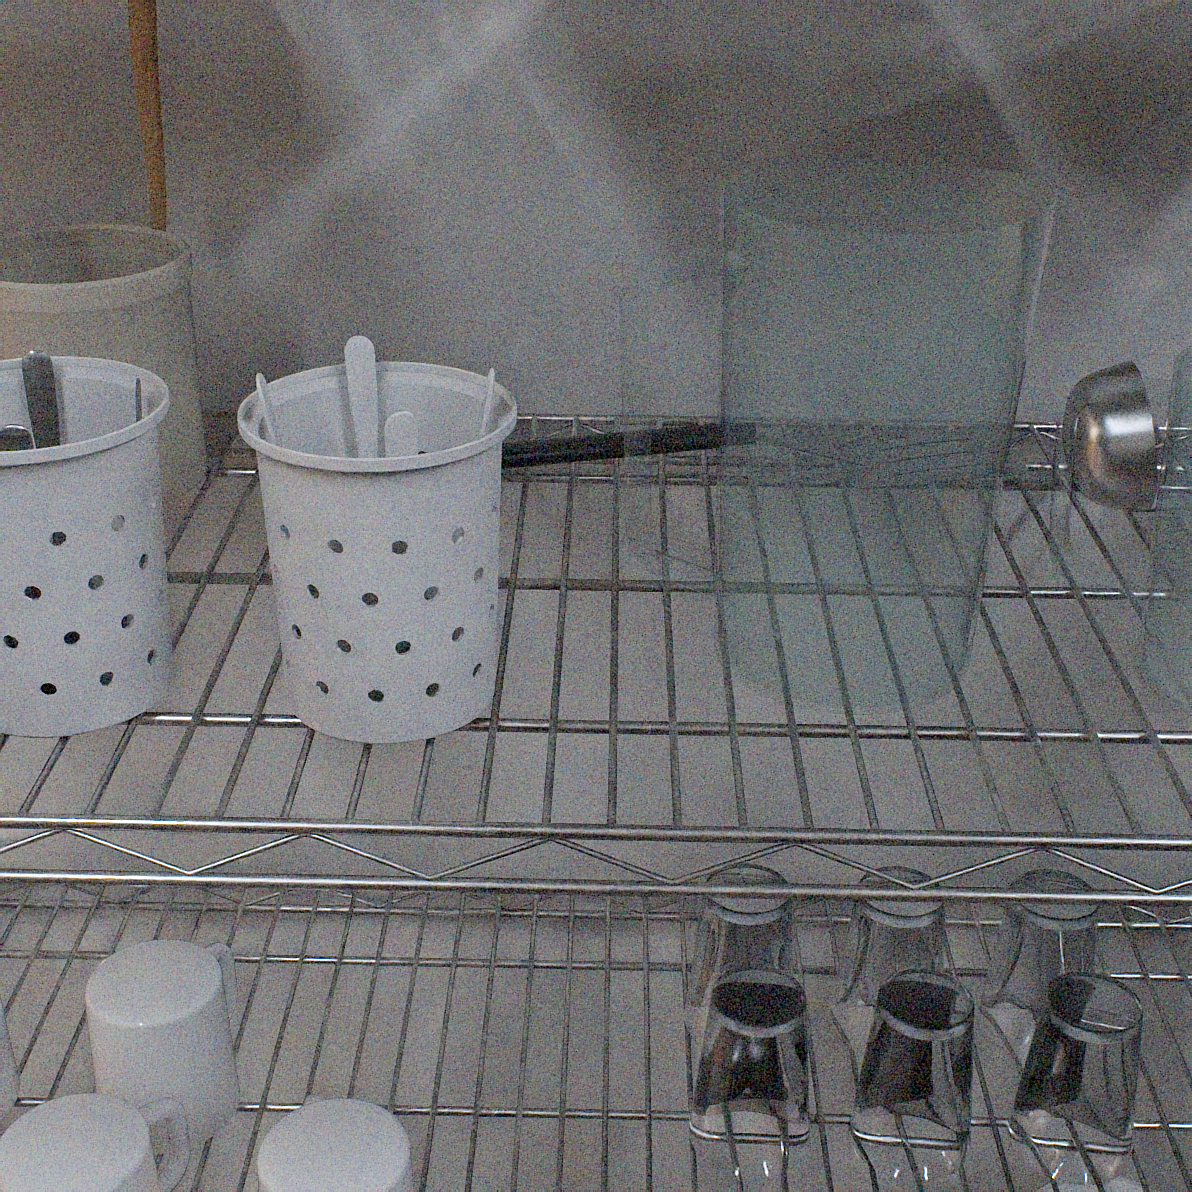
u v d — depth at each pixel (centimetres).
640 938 129.1
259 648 118.3
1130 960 129.2
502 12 99.0
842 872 126.0
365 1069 135.4
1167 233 104.2
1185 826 123.7
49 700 71.3
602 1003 132.0
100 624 70.6
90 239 96.7
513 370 108.9
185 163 103.3
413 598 68.9
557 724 74.1
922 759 71.7
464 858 126.0
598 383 109.2
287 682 73.8
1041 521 93.6
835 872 126.0
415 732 72.0
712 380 108.9
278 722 74.9
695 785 122.8
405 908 124.9
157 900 128.3
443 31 99.6
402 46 100.0
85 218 104.9
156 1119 92.2
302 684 72.2
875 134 101.8
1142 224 104.0
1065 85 100.3
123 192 104.2
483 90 101.0
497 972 130.8
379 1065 135.2
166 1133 99.0
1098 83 100.2
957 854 125.1
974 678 118.4
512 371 108.9
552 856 125.8
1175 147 101.8
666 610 83.6
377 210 104.4
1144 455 89.7
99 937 129.9
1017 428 107.0
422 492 66.8
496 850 125.7
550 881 68.2
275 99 101.5
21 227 105.2
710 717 120.2
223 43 100.1
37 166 103.5
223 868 126.8
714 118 101.5
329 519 67.1
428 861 126.2
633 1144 138.5
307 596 69.5
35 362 73.9
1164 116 101.0
